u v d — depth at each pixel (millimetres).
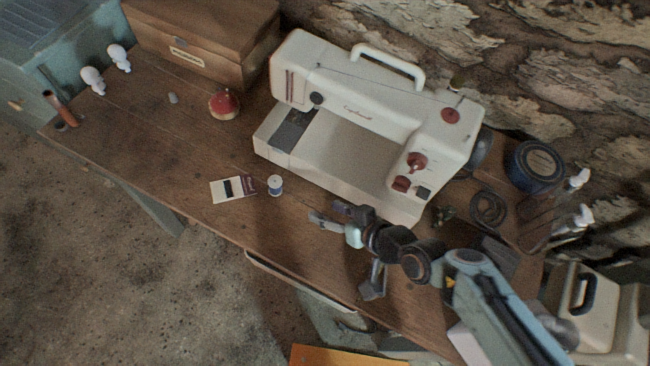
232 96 792
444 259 373
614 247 1125
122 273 1336
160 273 1351
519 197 802
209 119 803
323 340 1309
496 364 290
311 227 715
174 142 767
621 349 782
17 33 735
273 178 704
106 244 1376
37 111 1011
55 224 1389
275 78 594
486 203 785
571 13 643
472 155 543
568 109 821
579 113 814
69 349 1208
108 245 1375
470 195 790
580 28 652
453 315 668
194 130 786
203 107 816
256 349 1271
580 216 616
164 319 1282
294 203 734
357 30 905
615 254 1129
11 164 1478
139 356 1222
